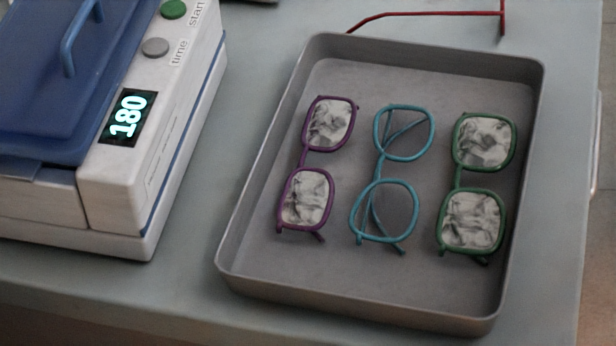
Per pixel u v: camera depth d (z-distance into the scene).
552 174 0.790
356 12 0.956
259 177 0.793
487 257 0.735
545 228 0.752
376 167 0.789
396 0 0.964
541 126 0.829
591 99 0.845
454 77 0.874
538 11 0.934
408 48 0.877
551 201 0.771
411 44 0.874
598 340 1.634
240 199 0.763
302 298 0.708
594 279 1.725
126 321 0.751
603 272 1.733
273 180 0.810
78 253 0.775
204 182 0.819
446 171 0.800
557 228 0.751
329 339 0.701
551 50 0.894
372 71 0.892
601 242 1.781
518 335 0.686
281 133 0.833
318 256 0.751
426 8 0.951
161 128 0.757
